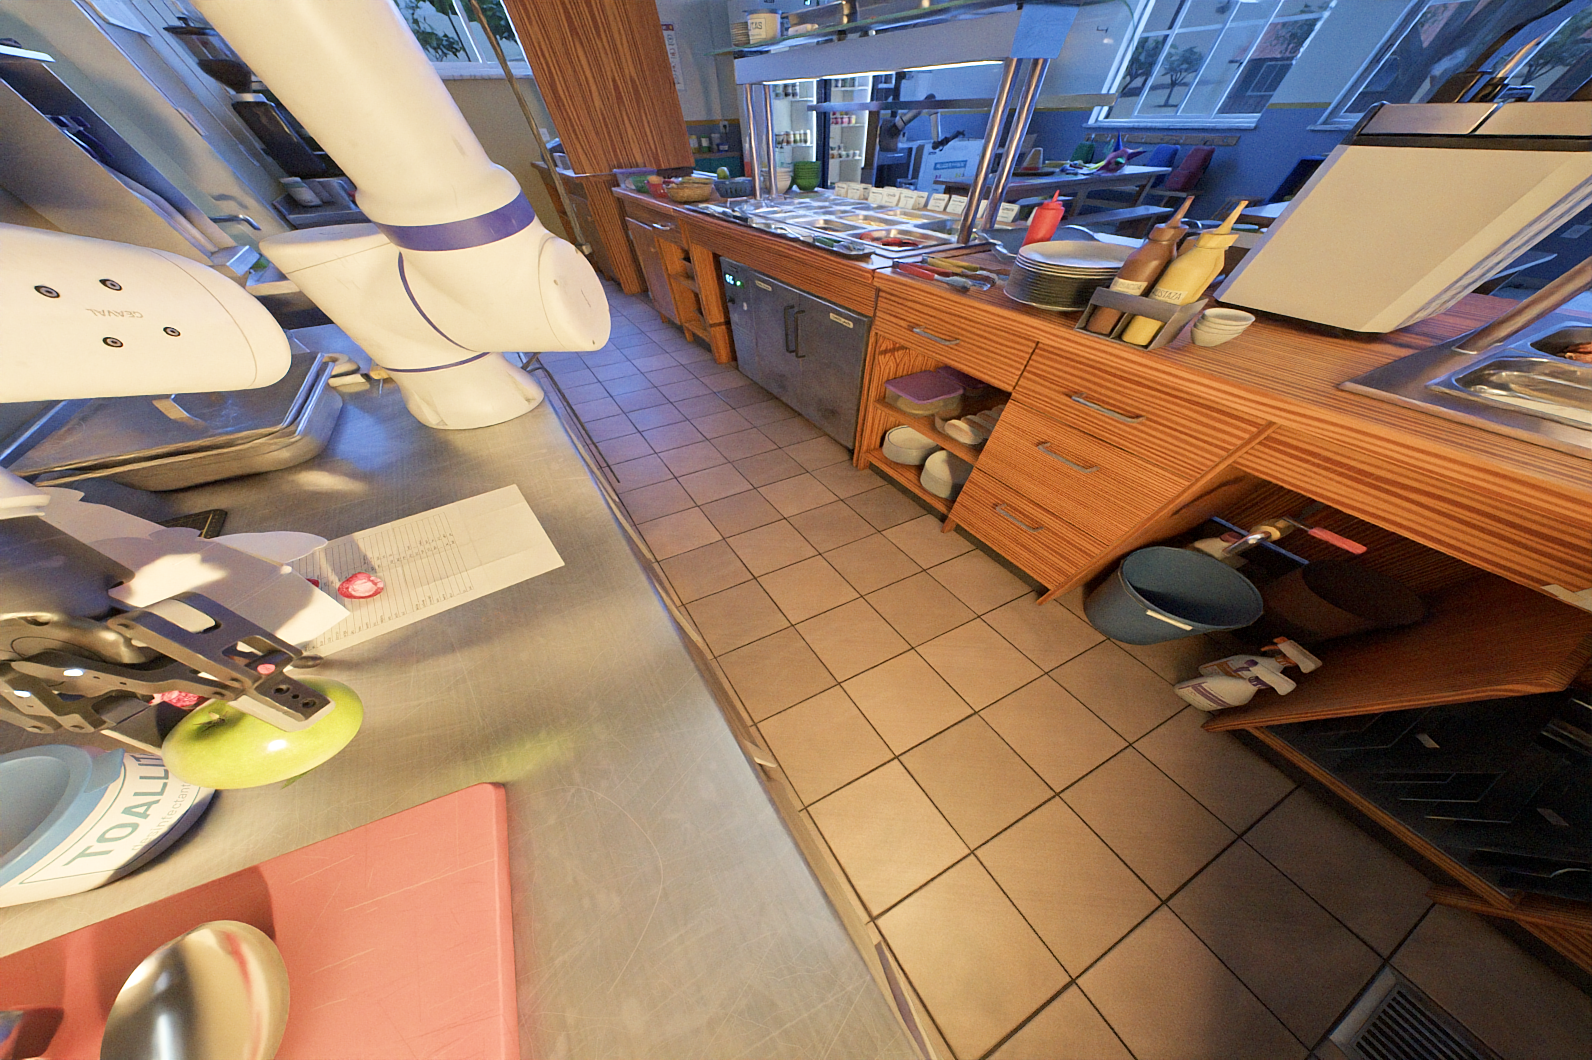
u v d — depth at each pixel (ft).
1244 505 4.491
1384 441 1.781
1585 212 9.808
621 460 6.321
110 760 0.871
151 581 0.944
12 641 0.585
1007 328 2.907
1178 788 3.172
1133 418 2.603
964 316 3.209
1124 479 2.850
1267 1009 2.401
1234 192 13.975
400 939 0.807
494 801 0.968
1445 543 1.874
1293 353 2.287
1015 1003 2.437
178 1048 0.703
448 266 1.496
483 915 0.829
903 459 5.234
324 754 0.792
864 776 3.279
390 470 1.962
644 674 1.223
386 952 0.795
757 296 5.747
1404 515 1.932
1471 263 1.992
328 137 1.185
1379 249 2.131
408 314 1.704
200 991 0.742
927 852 2.934
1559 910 2.272
